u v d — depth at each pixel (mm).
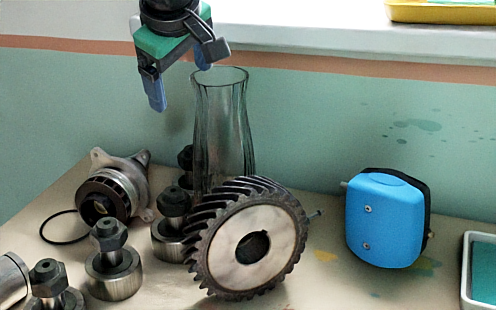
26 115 987
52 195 820
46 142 988
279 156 787
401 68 670
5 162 1057
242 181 563
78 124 938
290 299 590
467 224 677
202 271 557
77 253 691
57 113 951
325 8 737
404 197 580
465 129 662
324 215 718
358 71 695
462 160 676
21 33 925
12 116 1004
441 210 709
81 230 734
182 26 517
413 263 623
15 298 600
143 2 535
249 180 567
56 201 804
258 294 592
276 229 570
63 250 699
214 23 728
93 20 850
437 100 664
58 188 836
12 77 970
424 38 618
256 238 597
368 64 686
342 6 739
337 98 719
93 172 723
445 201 702
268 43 704
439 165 690
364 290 592
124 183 700
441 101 663
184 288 619
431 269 612
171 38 531
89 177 710
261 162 804
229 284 571
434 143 684
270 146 788
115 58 856
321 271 624
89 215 705
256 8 768
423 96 670
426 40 618
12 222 765
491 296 551
